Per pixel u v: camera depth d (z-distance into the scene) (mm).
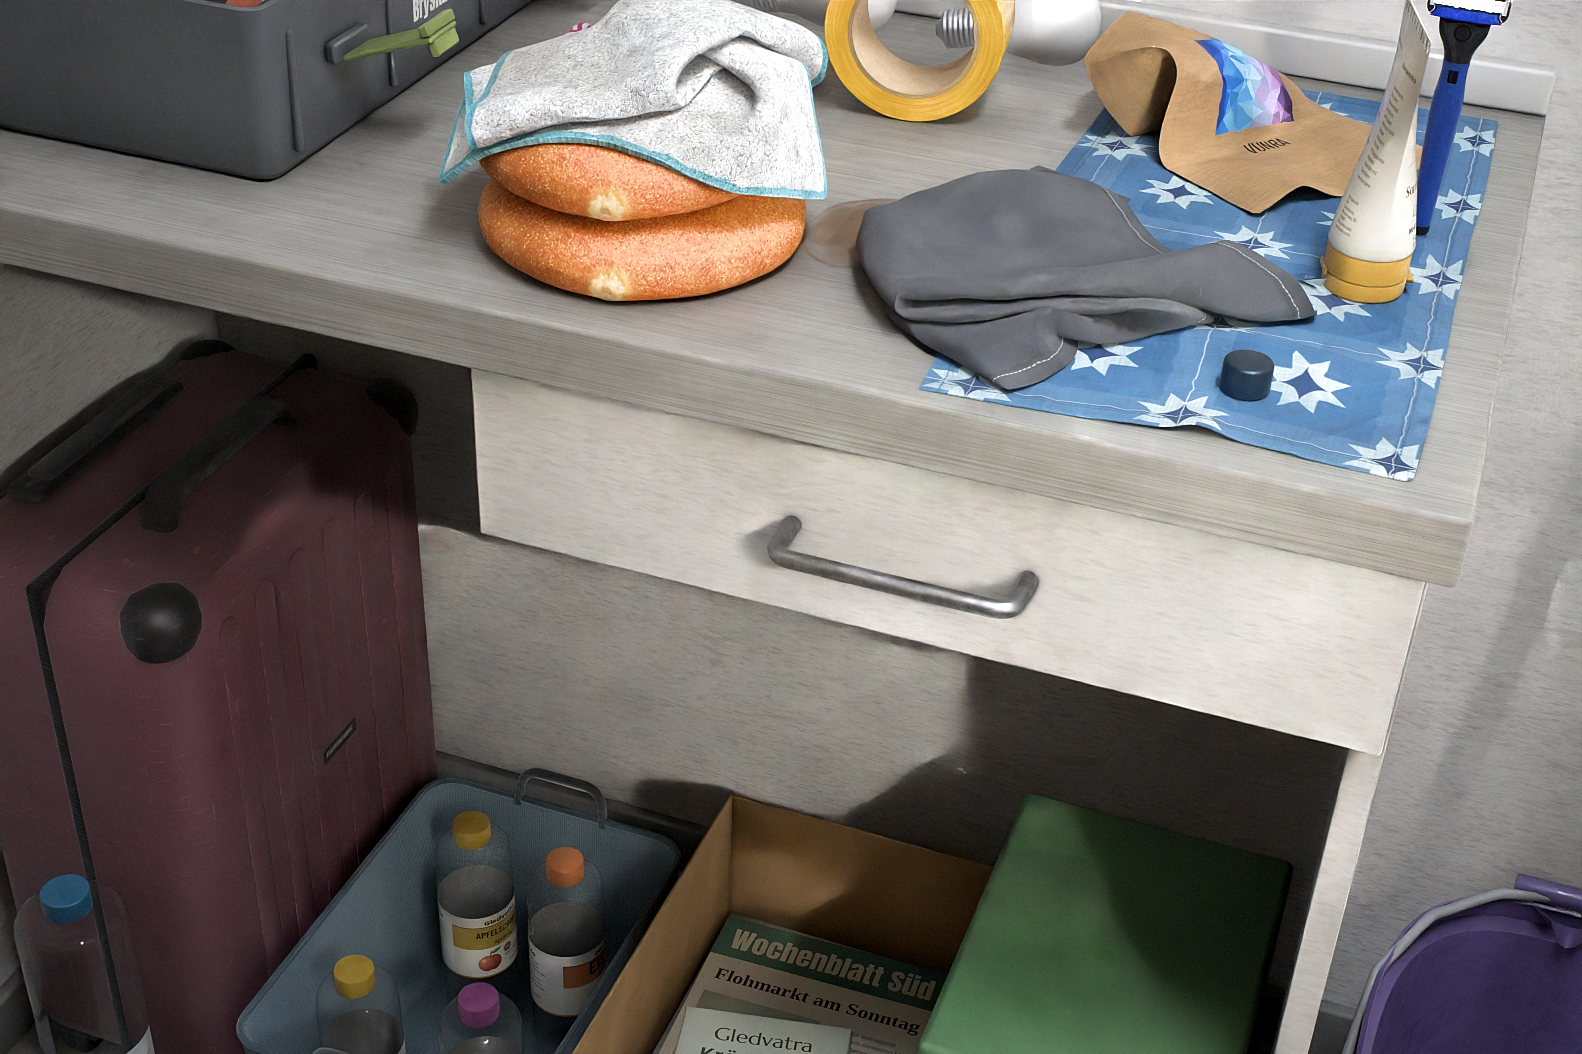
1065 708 1743
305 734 1643
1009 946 1399
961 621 1080
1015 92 1340
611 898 1794
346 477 1616
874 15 1387
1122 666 1058
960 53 1394
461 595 1924
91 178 1183
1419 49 1028
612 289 1066
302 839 1673
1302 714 1034
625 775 1971
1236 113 1262
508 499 1147
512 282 1095
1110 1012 1352
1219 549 1001
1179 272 1054
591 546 1143
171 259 1126
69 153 1211
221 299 1128
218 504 1540
